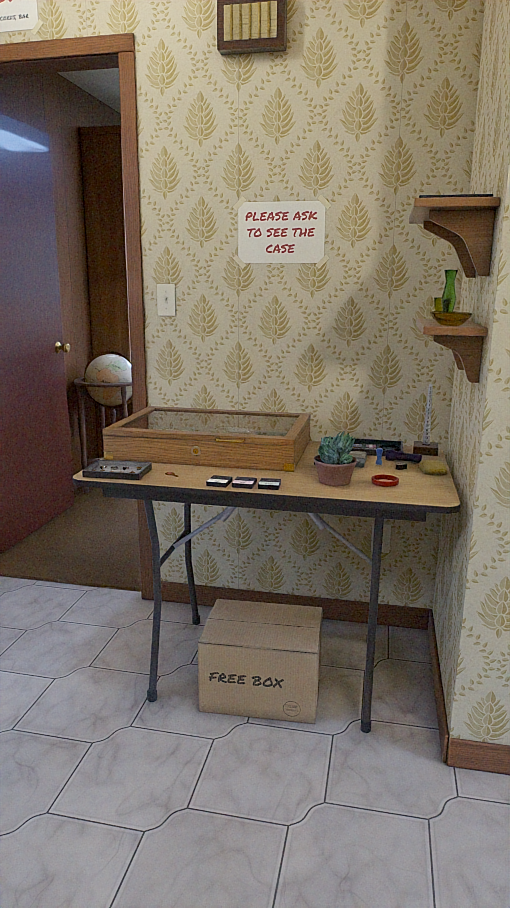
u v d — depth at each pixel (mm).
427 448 2027
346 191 2061
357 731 1838
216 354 2292
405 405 2199
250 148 2088
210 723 1869
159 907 1306
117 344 4081
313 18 1952
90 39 2090
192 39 2039
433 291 2085
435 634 2193
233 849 1446
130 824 1511
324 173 2061
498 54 1536
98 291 4016
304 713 1861
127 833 1486
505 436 1460
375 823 1519
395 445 2141
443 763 1714
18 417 3083
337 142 2029
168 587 2571
